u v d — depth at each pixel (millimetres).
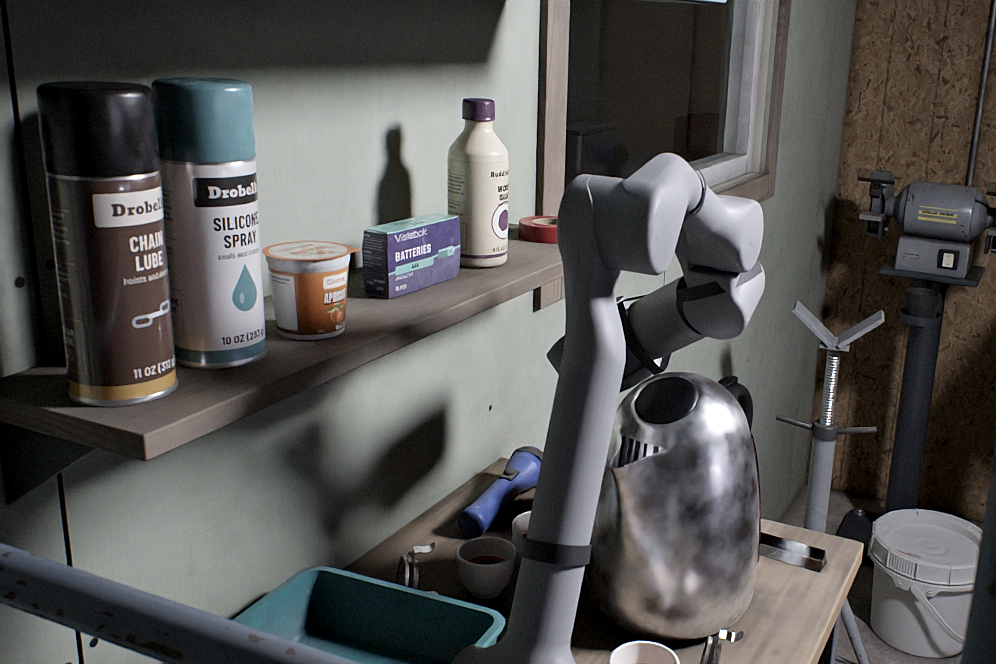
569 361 714
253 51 862
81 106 604
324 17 935
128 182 629
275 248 809
